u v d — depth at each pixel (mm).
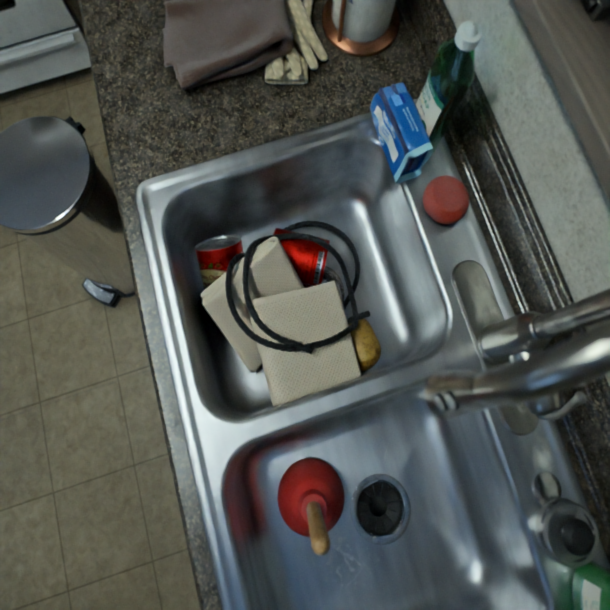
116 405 1521
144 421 1509
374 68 749
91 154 1070
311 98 736
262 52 716
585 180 497
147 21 773
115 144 718
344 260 858
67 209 1018
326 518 676
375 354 741
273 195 799
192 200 727
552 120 523
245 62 730
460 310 651
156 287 658
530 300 641
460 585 725
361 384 628
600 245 501
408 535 749
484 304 646
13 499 1454
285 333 688
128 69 751
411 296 781
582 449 606
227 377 801
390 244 818
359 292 843
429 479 767
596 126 428
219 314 702
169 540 1425
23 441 1495
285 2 745
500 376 293
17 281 1622
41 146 1054
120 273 1408
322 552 469
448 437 764
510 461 603
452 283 659
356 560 740
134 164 710
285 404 633
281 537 746
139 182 703
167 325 645
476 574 726
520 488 595
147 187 695
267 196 795
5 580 1399
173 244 716
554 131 524
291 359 680
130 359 1556
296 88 740
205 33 730
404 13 772
